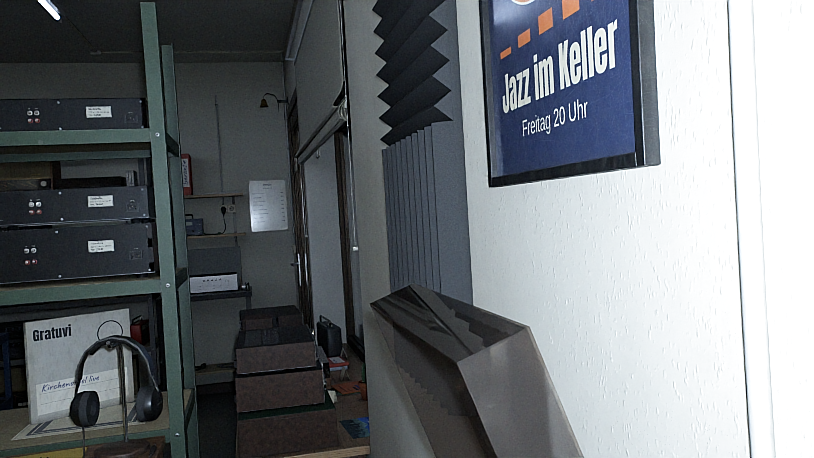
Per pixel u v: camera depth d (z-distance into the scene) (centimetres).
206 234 573.5
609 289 75.3
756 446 52.0
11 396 397.3
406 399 181.9
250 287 586.6
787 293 50.7
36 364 195.7
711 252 58.5
